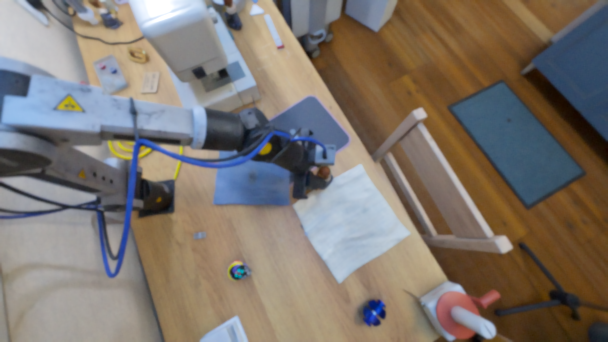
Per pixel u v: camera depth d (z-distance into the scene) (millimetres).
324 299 522
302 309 516
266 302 520
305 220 570
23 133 199
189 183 598
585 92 1331
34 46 569
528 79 1597
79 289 400
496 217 1324
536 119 1501
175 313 513
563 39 1311
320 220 572
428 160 599
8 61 204
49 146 215
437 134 1473
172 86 683
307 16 1252
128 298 486
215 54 462
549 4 1798
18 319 307
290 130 637
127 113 242
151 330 504
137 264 555
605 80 1239
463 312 439
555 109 1529
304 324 508
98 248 474
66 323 357
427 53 1657
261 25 751
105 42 721
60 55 648
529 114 1510
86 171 341
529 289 1217
